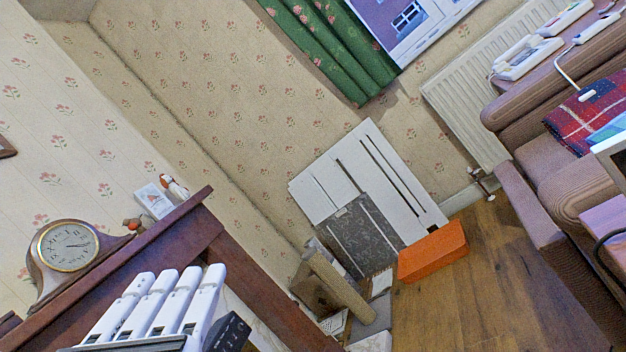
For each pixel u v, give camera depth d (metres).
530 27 1.485
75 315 0.931
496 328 1.183
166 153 2.132
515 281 1.287
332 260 2.039
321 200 2.208
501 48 1.549
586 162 0.572
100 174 1.380
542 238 0.731
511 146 1.128
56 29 2.056
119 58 2.321
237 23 1.995
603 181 0.515
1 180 1.104
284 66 2.012
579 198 0.530
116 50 2.313
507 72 1.263
